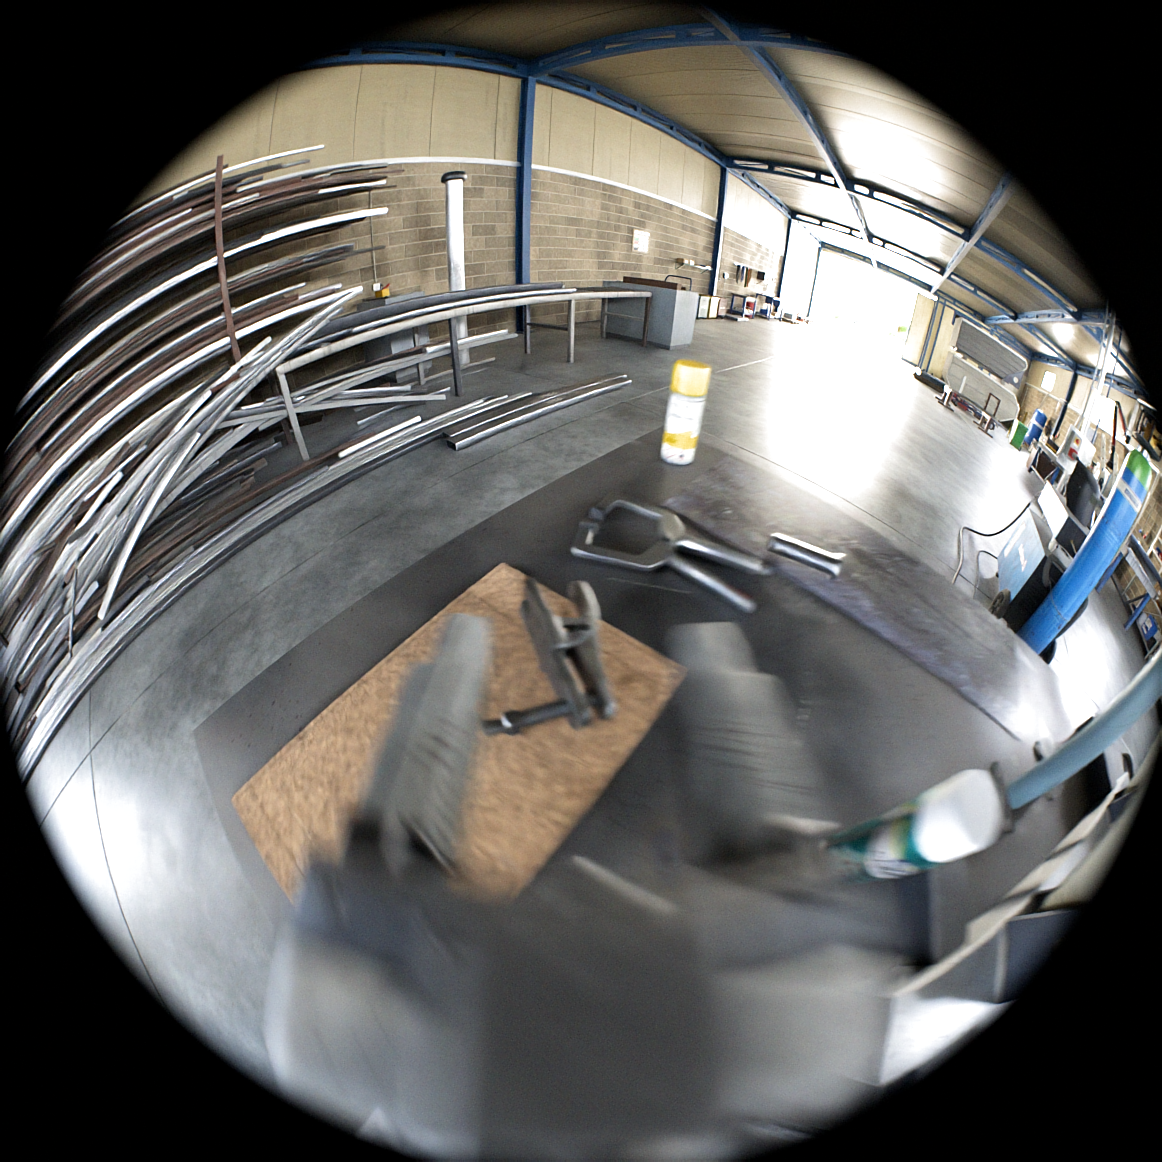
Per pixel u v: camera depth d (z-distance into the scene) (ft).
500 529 1.948
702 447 2.689
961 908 0.506
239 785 0.939
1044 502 4.008
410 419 8.544
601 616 1.593
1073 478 2.897
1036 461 14.826
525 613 1.458
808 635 1.549
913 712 1.256
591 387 9.975
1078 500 2.819
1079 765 0.472
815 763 1.153
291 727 1.148
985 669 1.366
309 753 1.082
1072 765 0.510
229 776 0.950
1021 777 0.814
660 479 2.333
